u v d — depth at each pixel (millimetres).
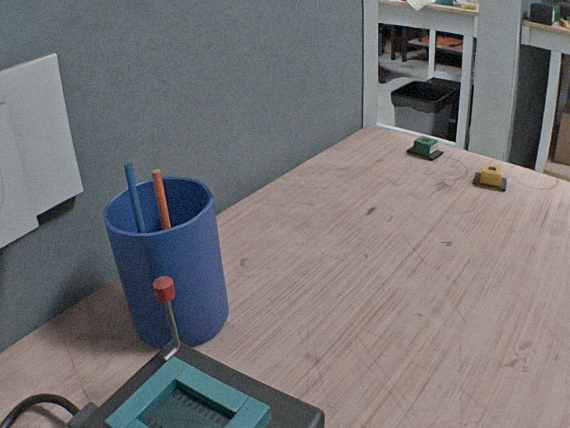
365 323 350
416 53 4889
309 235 457
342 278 398
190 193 348
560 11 1686
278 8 481
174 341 276
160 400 246
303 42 532
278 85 519
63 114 312
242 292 388
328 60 582
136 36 356
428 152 593
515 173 556
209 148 463
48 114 302
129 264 295
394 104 2180
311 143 604
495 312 347
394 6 1827
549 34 1434
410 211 487
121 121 370
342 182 550
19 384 294
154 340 327
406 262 412
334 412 281
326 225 471
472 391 284
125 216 337
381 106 3266
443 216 476
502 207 486
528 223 455
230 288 393
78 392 293
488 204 493
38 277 341
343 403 286
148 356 326
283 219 485
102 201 377
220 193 494
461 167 575
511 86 1538
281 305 372
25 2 268
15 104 278
